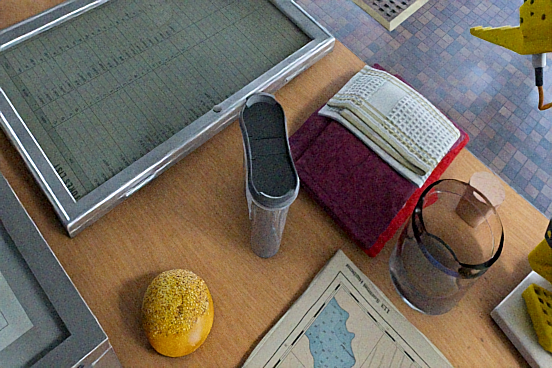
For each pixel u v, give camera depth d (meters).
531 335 0.486
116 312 0.461
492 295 0.521
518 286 0.514
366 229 0.526
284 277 0.502
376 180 0.548
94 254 0.489
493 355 0.485
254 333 0.467
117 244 0.498
